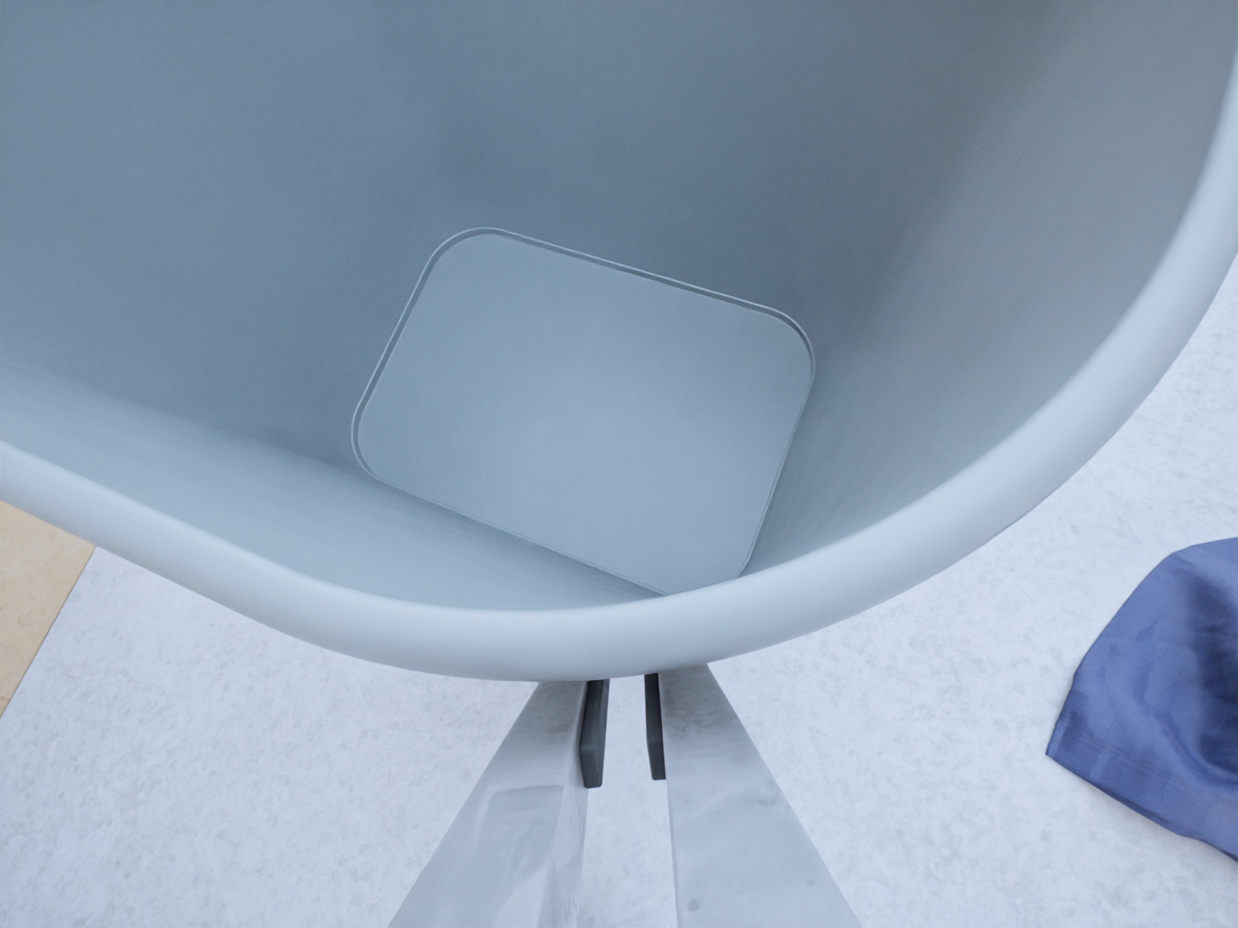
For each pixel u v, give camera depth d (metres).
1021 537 0.516
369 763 0.534
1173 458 0.522
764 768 0.063
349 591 0.074
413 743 0.535
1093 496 0.521
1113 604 0.480
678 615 0.068
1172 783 0.402
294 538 0.098
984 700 0.467
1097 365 0.068
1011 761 0.446
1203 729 0.427
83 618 0.665
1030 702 0.460
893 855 0.434
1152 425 0.539
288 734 0.560
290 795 0.534
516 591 0.134
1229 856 0.390
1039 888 0.410
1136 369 0.068
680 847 0.054
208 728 0.578
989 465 0.068
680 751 0.068
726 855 0.052
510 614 0.071
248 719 0.575
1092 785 0.425
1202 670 0.443
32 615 0.652
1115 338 0.069
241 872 0.513
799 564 0.068
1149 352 0.068
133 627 0.647
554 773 0.068
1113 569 0.492
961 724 0.462
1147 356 0.068
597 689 0.090
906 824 0.440
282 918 0.491
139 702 0.605
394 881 0.487
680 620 0.068
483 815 0.062
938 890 0.420
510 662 0.070
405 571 0.108
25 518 0.645
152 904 0.515
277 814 0.529
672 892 0.449
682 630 0.068
